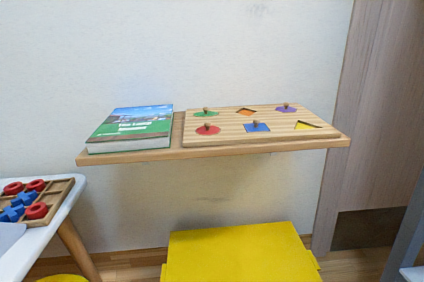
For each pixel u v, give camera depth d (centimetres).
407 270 59.9
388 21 58.4
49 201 51.4
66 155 66.9
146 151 42.5
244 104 64.5
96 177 70.4
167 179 72.5
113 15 53.7
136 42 56.3
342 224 85.3
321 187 77.0
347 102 65.1
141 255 84.3
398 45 61.0
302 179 76.1
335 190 77.4
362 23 57.0
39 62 56.6
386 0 56.4
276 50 59.3
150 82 60.3
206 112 56.8
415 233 55.7
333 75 63.0
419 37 60.5
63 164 67.9
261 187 76.2
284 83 62.9
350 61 60.6
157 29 55.5
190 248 68.6
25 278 84.8
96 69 58.1
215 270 61.9
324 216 81.7
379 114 68.6
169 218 78.7
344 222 85.0
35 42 54.8
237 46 58.3
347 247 90.5
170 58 58.3
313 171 75.1
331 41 59.4
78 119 62.9
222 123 51.0
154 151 42.4
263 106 61.0
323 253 89.3
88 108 61.9
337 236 87.7
